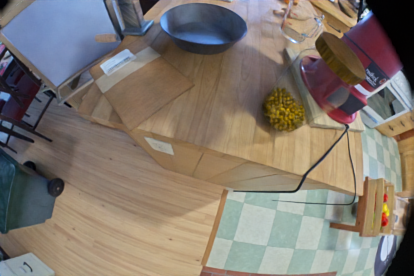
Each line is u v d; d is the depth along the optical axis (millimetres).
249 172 420
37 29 377
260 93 274
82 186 1103
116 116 260
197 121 257
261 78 284
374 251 849
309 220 1030
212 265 964
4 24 227
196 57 295
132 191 1103
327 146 248
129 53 295
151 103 261
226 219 1055
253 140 249
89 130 1226
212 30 322
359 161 240
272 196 1093
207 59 294
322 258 925
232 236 1021
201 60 294
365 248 885
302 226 1020
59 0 340
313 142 250
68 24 471
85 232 1008
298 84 278
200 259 978
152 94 266
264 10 374
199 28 323
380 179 596
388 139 1249
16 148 1181
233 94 272
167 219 1055
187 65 289
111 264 950
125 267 949
